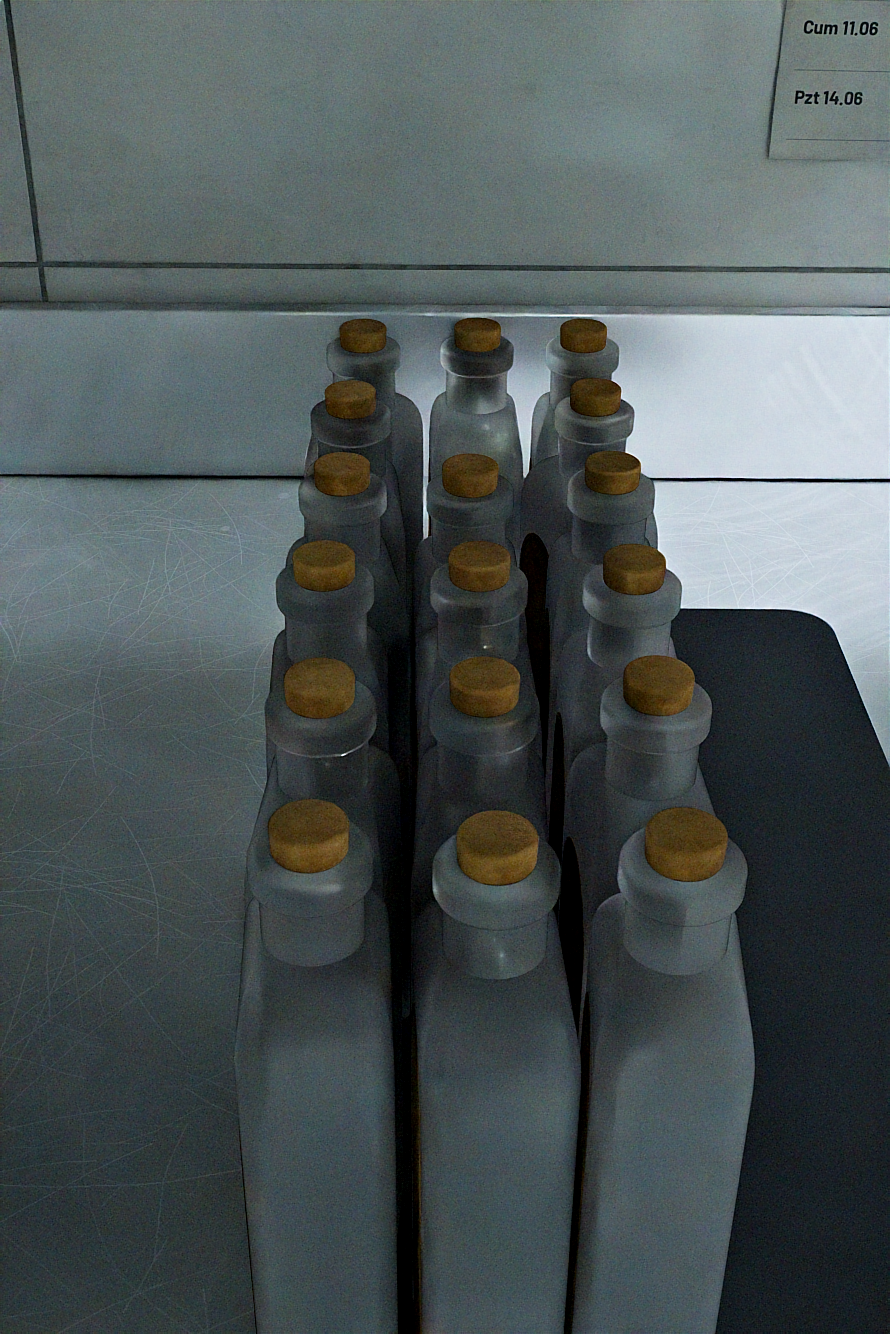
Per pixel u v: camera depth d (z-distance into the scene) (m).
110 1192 0.499
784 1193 0.496
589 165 0.852
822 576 0.837
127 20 0.813
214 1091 0.534
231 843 0.646
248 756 0.696
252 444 0.920
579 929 0.396
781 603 0.813
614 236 0.872
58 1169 0.507
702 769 0.684
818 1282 0.469
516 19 0.813
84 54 0.821
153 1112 0.527
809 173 0.855
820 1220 0.487
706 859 0.317
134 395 0.904
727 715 0.719
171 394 0.904
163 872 0.630
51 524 0.879
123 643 0.775
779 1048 0.547
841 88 0.829
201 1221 0.490
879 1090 0.532
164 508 0.897
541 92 0.832
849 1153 0.509
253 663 0.760
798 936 0.595
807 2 0.807
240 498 0.908
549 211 0.865
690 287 0.888
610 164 0.852
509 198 0.861
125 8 0.810
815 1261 0.475
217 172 0.853
